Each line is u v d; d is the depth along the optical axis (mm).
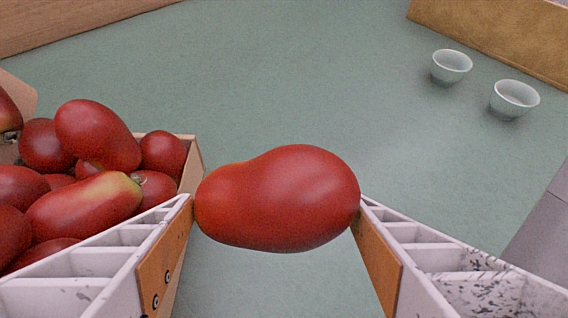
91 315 59
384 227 99
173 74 440
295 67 459
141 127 373
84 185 191
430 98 424
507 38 463
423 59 483
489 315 76
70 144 205
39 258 146
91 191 189
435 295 66
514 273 74
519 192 330
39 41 469
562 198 1294
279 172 104
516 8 435
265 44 496
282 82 435
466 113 407
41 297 69
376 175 338
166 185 240
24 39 455
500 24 460
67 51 468
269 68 455
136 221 104
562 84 440
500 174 344
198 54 473
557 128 395
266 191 104
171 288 243
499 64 482
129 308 74
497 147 370
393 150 362
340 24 544
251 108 400
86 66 446
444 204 317
